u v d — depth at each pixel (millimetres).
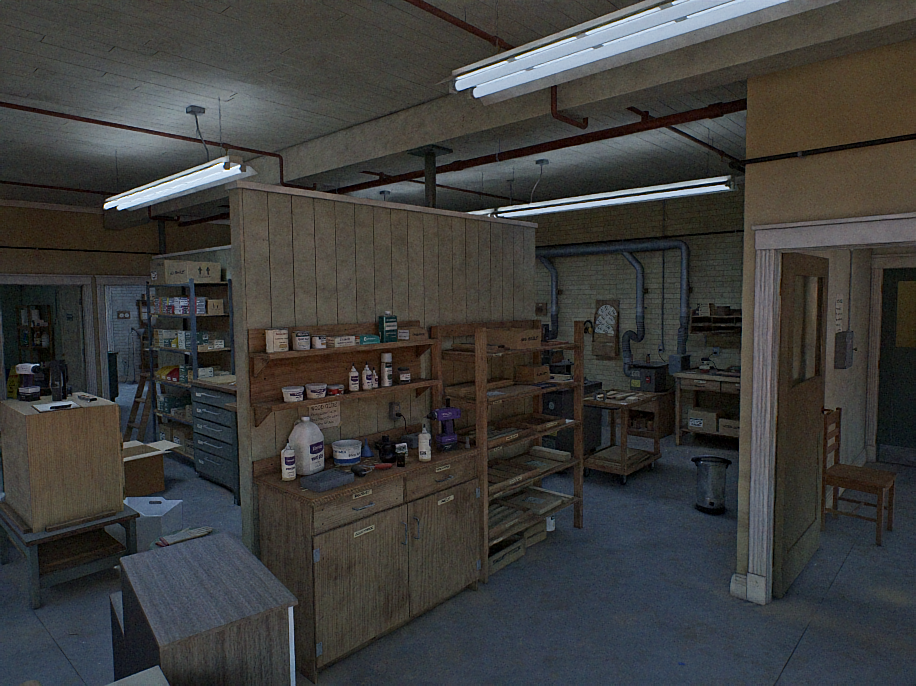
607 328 8227
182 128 4786
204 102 4157
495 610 3403
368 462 3268
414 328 3602
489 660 2937
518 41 3219
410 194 7983
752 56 2753
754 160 3273
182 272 6248
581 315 8580
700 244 7376
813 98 3129
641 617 3312
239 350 3010
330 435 3383
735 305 7138
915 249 5945
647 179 7129
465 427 4251
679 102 4276
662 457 6549
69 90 3888
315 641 2750
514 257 4601
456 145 4245
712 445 7042
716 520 4714
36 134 4907
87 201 8248
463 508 3475
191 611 1717
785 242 3241
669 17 1820
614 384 8289
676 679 2776
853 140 3021
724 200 7152
